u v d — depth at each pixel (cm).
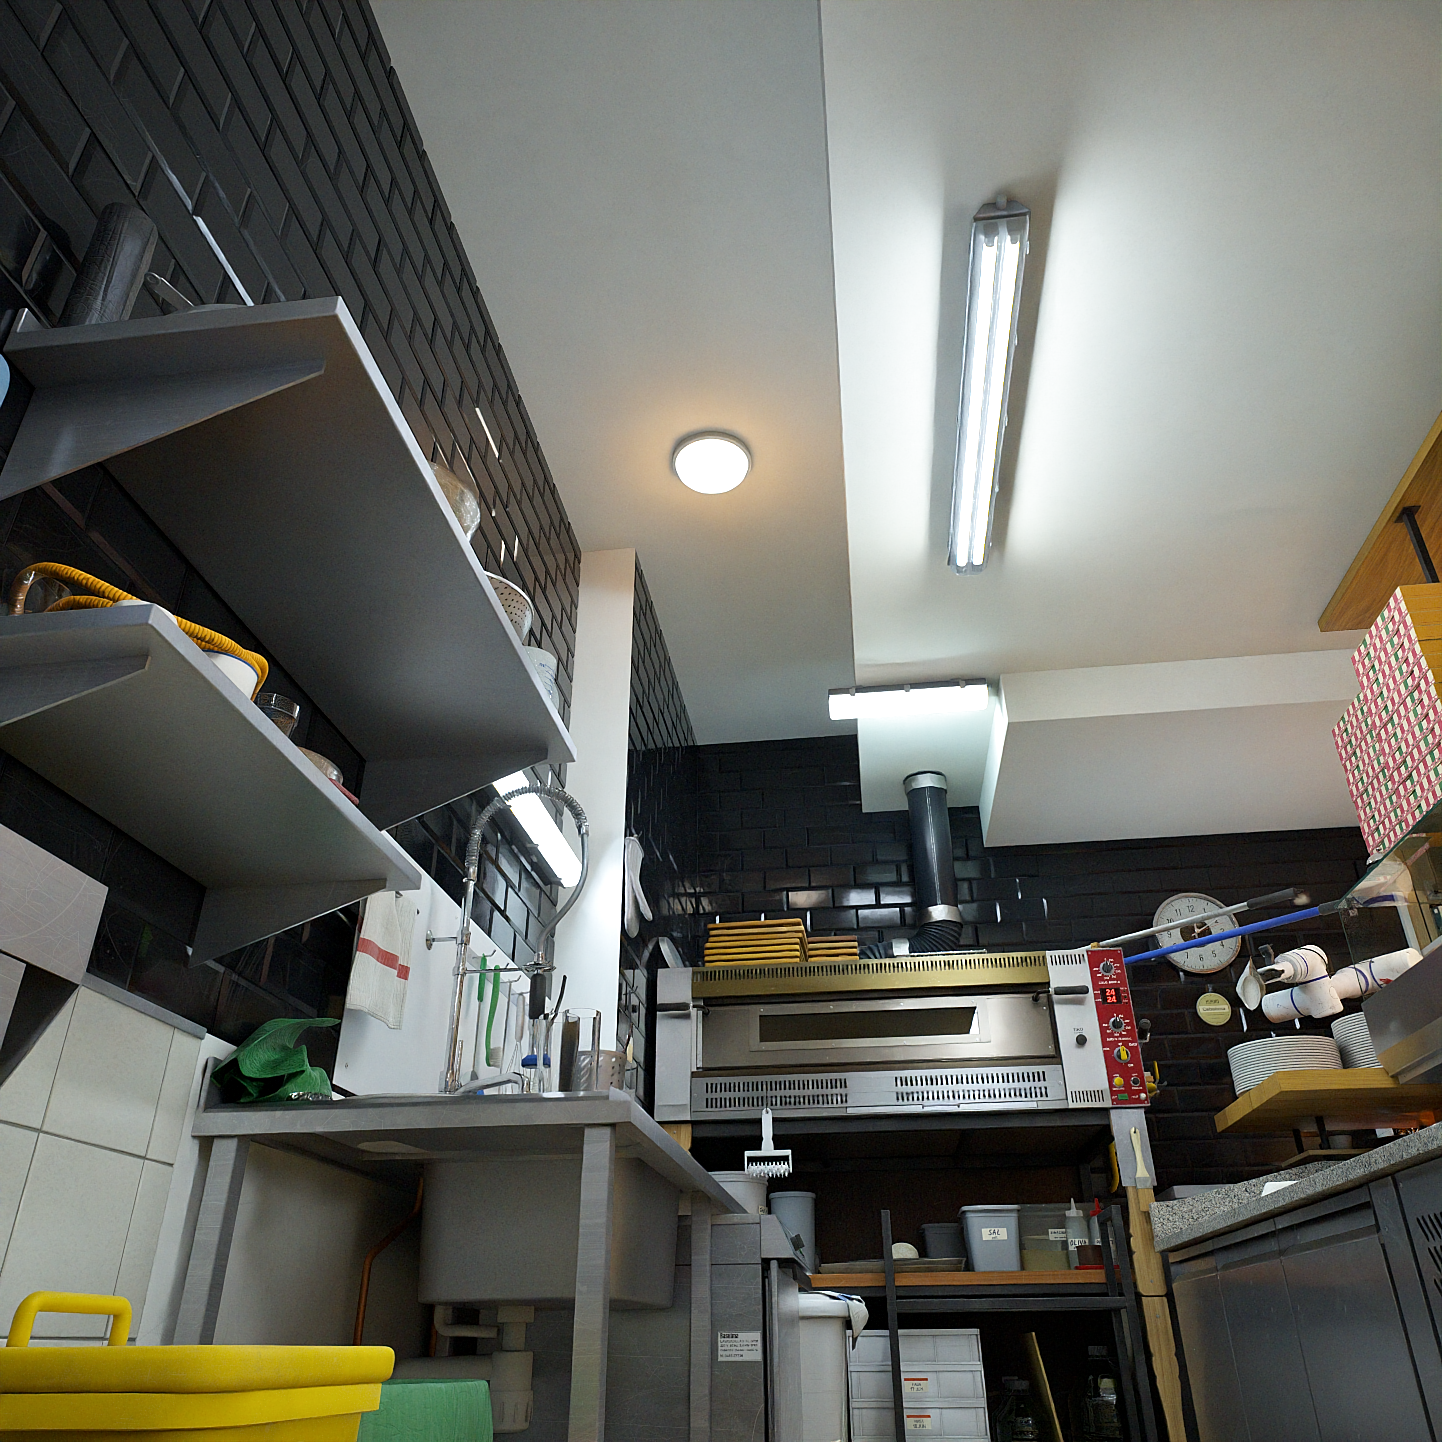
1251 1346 251.2
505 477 323.6
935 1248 401.0
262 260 189.3
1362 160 234.0
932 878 455.7
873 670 407.7
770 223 292.4
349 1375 86.1
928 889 454.5
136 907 145.0
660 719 439.4
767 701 507.2
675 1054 371.2
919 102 222.3
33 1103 124.6
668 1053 371.7
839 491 383.8
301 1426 81.6
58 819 131.7
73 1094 131.0
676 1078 367.4
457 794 209.7
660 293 311.4
